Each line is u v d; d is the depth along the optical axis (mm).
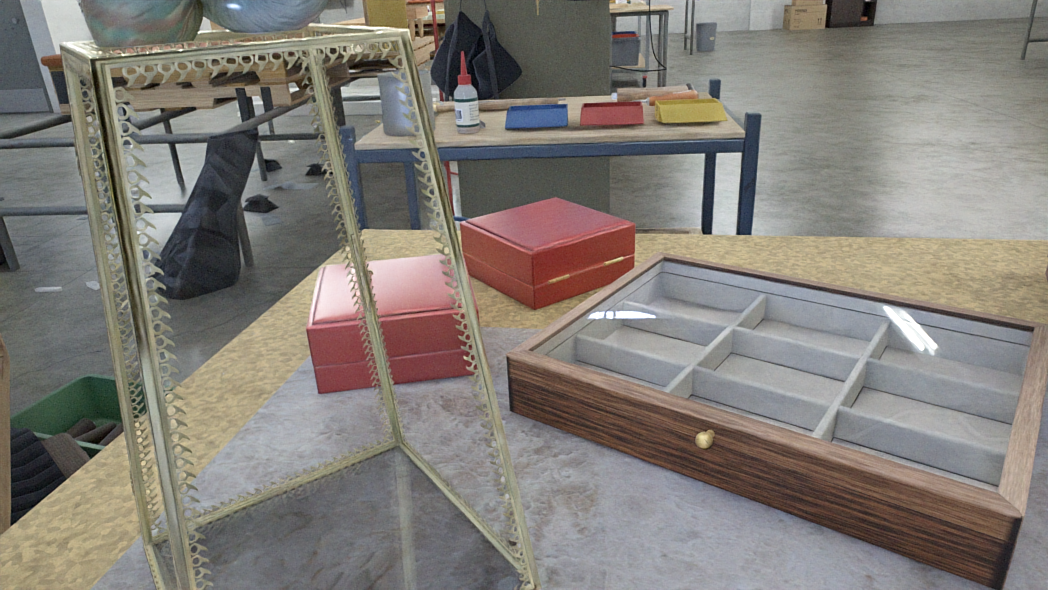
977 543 282
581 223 576
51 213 3264
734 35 12584
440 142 1337
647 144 1305
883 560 303
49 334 2725
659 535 323
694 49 10815
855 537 313
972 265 584
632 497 347
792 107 6176
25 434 1181
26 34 7731
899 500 295
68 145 3127
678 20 13500
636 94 1598
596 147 1315
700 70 8631
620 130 1341
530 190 3202
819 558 306
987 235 3185
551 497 350
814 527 323
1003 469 293
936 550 293
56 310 2932
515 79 2927
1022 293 532
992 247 617
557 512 340
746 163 1303
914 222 3385
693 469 353
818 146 4848
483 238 579
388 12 4517
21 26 7739
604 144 1312
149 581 313
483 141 1329
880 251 622
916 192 3808
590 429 385
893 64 8283
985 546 281
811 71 8094
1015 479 287
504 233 565
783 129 5390
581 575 304
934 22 12977
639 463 371
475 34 2892
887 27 12538
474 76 3000
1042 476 346
